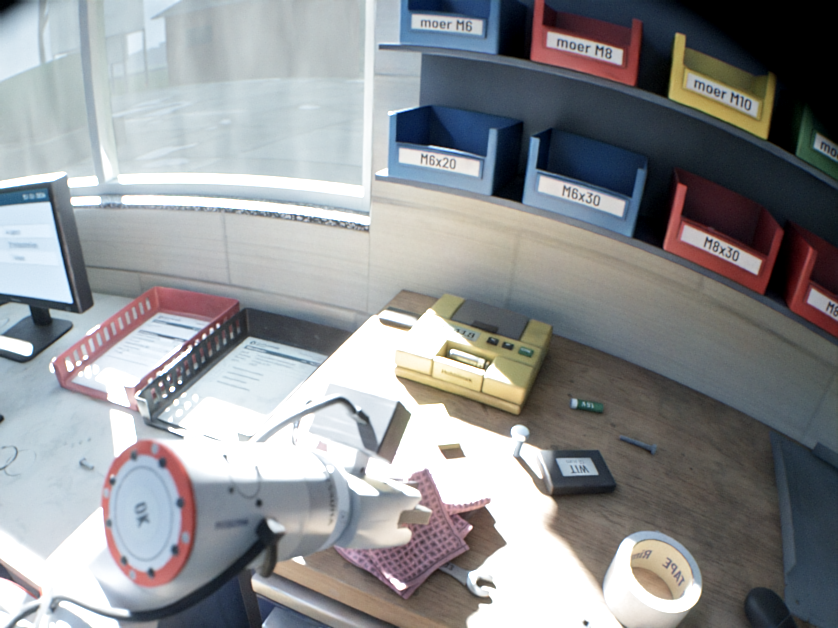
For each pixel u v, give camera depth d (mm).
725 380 795
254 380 1055
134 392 972
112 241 1210
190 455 292
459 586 584
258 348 1128
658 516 649
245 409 999
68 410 1025
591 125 605
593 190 558
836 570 588
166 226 1113
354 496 414
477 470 690
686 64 444
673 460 717
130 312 1185
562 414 767
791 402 740
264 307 1176
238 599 1031
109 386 1060
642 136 577
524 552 612
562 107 605
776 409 768
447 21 459
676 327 785
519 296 900
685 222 523
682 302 749
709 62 420
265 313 1122
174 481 282
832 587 570
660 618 516
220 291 1195
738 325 716
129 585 330
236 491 307
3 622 283
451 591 580
